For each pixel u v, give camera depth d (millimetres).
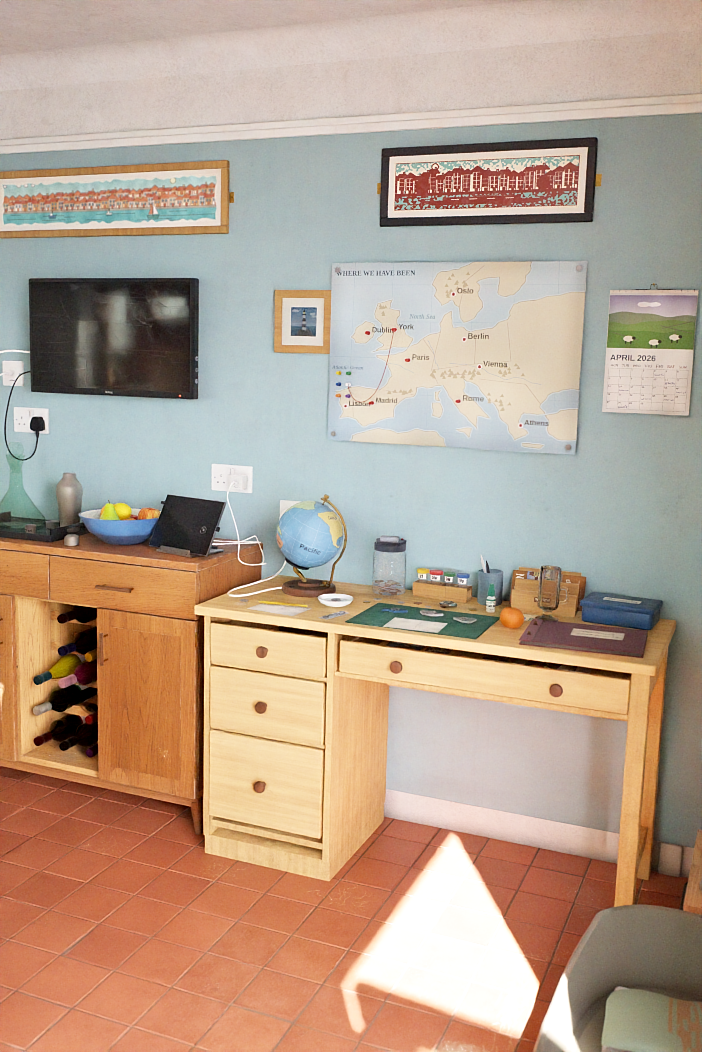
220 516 3040
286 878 2882
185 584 2974
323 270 3127
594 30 2744
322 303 3127
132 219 3341
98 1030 2208
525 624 2768
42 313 3413
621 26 2717
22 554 3183
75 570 3115
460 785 3182
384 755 3214
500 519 3022
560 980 2249
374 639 2943
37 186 3462
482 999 2357
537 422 2918
